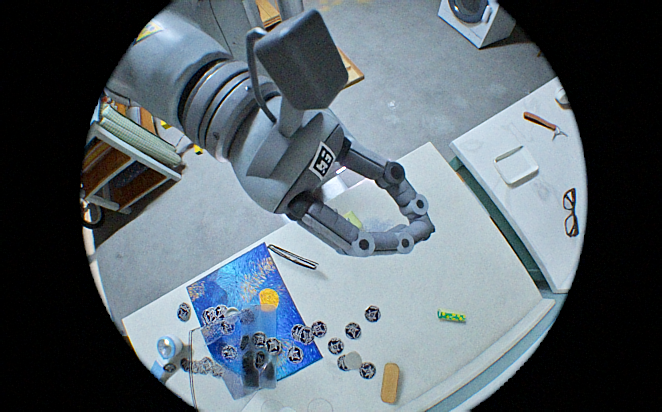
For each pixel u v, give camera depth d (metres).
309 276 0.599
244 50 0.336
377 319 0.550
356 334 0.543
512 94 1.698
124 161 1.240
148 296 1.437
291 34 0.053
